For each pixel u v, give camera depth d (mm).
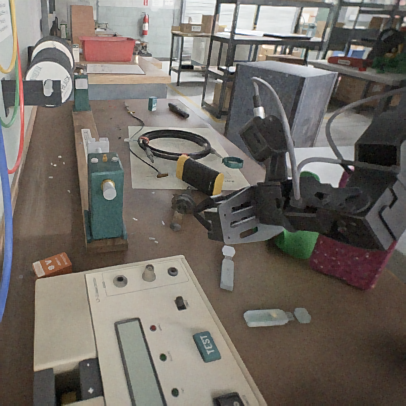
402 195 260
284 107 1737
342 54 6443
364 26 8443
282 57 3819
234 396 222
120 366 239
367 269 370
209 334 261
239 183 615
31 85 510
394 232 260
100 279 316
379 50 2150
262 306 359
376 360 305
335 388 281
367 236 265
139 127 882
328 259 395
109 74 1310
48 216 499
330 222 308
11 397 266
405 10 3820
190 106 4232
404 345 320
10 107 575
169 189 587
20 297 359
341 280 398
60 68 547
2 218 456
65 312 280
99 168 393
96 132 800
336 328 336
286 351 311
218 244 453
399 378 290
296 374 291
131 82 1296
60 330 264
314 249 403
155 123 920
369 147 282
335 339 324
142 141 752
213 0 7307
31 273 378
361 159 293
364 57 8867
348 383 285
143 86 1318
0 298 217
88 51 1562
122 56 1608
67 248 434
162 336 262
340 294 378
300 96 1647
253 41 3466
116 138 805
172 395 222
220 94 3696
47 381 230
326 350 313
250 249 446
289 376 289
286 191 333
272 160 336
